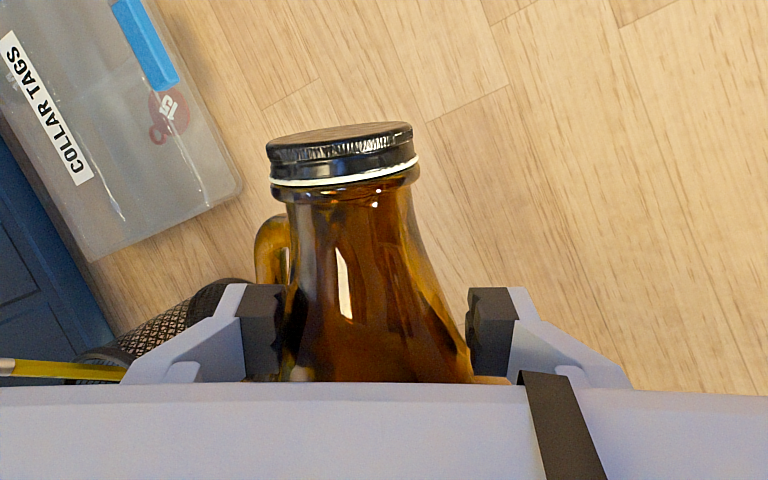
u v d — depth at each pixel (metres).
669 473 0.083
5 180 0.410
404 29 0.255
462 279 0.283
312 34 0.276
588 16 0.222
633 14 0.215
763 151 0.212
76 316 0.420
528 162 0.249
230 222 0.342
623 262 0.245
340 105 0.282
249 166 0.321
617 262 0.246
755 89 0.207
